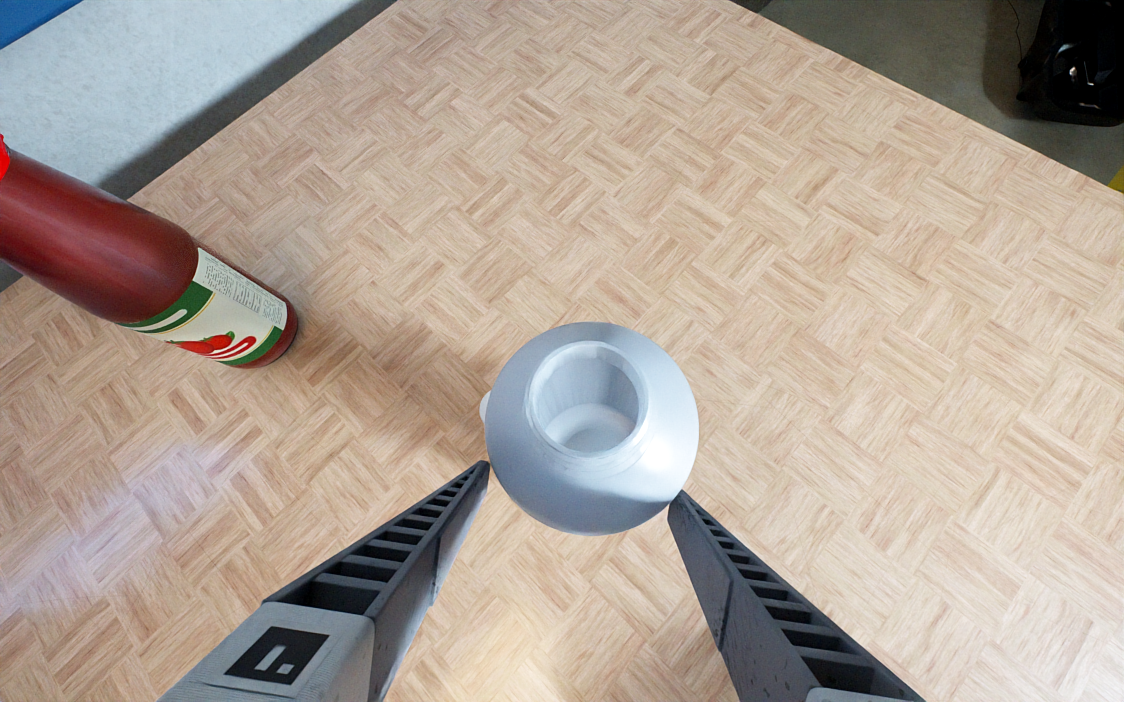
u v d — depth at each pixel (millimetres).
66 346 419
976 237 386
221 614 332
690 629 306
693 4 506
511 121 469
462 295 405
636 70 479
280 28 570
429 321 399
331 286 419
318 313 410
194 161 484
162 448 378
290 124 492
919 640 294
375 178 457
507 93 483
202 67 540
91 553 354
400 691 307
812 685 77
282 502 356
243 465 368
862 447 337
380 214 442
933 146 420
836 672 85
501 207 434
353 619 78
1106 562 301
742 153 433
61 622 338
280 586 335
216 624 330
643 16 506
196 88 550
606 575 321
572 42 501
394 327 400
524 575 325
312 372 391
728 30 489
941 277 376
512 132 464
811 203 409
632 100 466
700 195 421
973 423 336
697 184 426
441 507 131
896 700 76
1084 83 1221
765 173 424
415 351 390
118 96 504
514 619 316
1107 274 366
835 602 305
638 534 328
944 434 335
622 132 453
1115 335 350
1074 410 334
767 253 396
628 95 469
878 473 330
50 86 463
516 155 454
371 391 381
